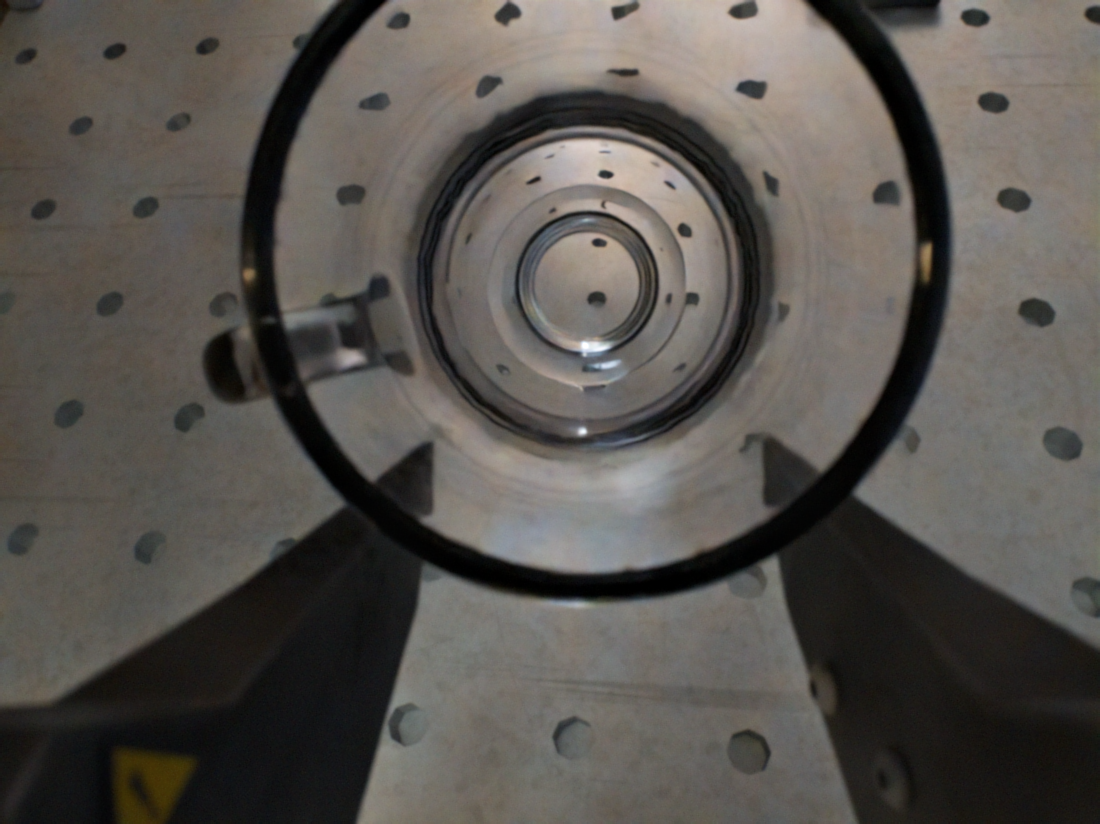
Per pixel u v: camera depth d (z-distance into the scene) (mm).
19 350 356
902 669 84
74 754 55
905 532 97
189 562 303
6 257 381
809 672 110
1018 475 281
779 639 267
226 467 319
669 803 249
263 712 79
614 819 249
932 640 78
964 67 363
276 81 412
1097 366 295
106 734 57
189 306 355
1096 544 268
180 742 66
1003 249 320
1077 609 271
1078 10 371
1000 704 69
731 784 250
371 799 260
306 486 311
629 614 276
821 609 104
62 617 299
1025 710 64
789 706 257
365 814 258
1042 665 74
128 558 306
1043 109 348
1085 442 283
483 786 258
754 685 261
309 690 88
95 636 294
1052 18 370
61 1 465
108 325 356
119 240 377
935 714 78
